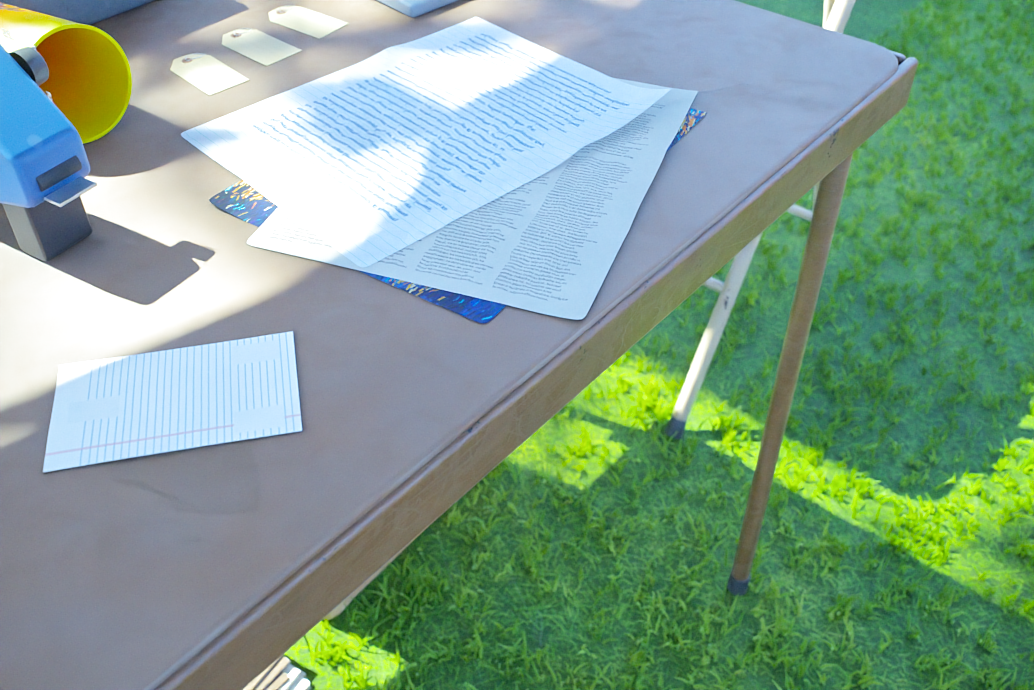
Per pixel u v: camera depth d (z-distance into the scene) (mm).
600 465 1432
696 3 880
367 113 737
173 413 517
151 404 522
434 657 1210
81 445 501
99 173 685
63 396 526
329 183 671
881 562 1286
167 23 857
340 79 780
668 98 753
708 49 816
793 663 1193
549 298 584
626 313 592
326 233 630
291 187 668
